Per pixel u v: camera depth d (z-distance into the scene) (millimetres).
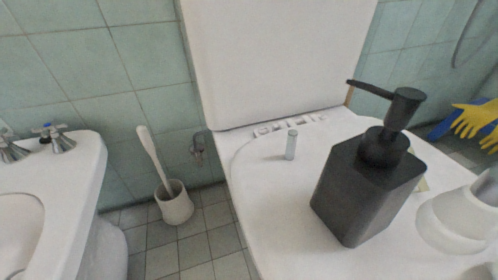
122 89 543
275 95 475
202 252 671
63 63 470
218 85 416
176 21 489
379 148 175
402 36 723
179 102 614
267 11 359
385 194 172
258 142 391
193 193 848
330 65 471
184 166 774
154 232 727
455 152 986
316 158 350
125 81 534
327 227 249
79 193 389
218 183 884
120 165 684
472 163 930
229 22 351
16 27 412
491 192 177
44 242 320
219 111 455
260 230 263
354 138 220
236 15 348
